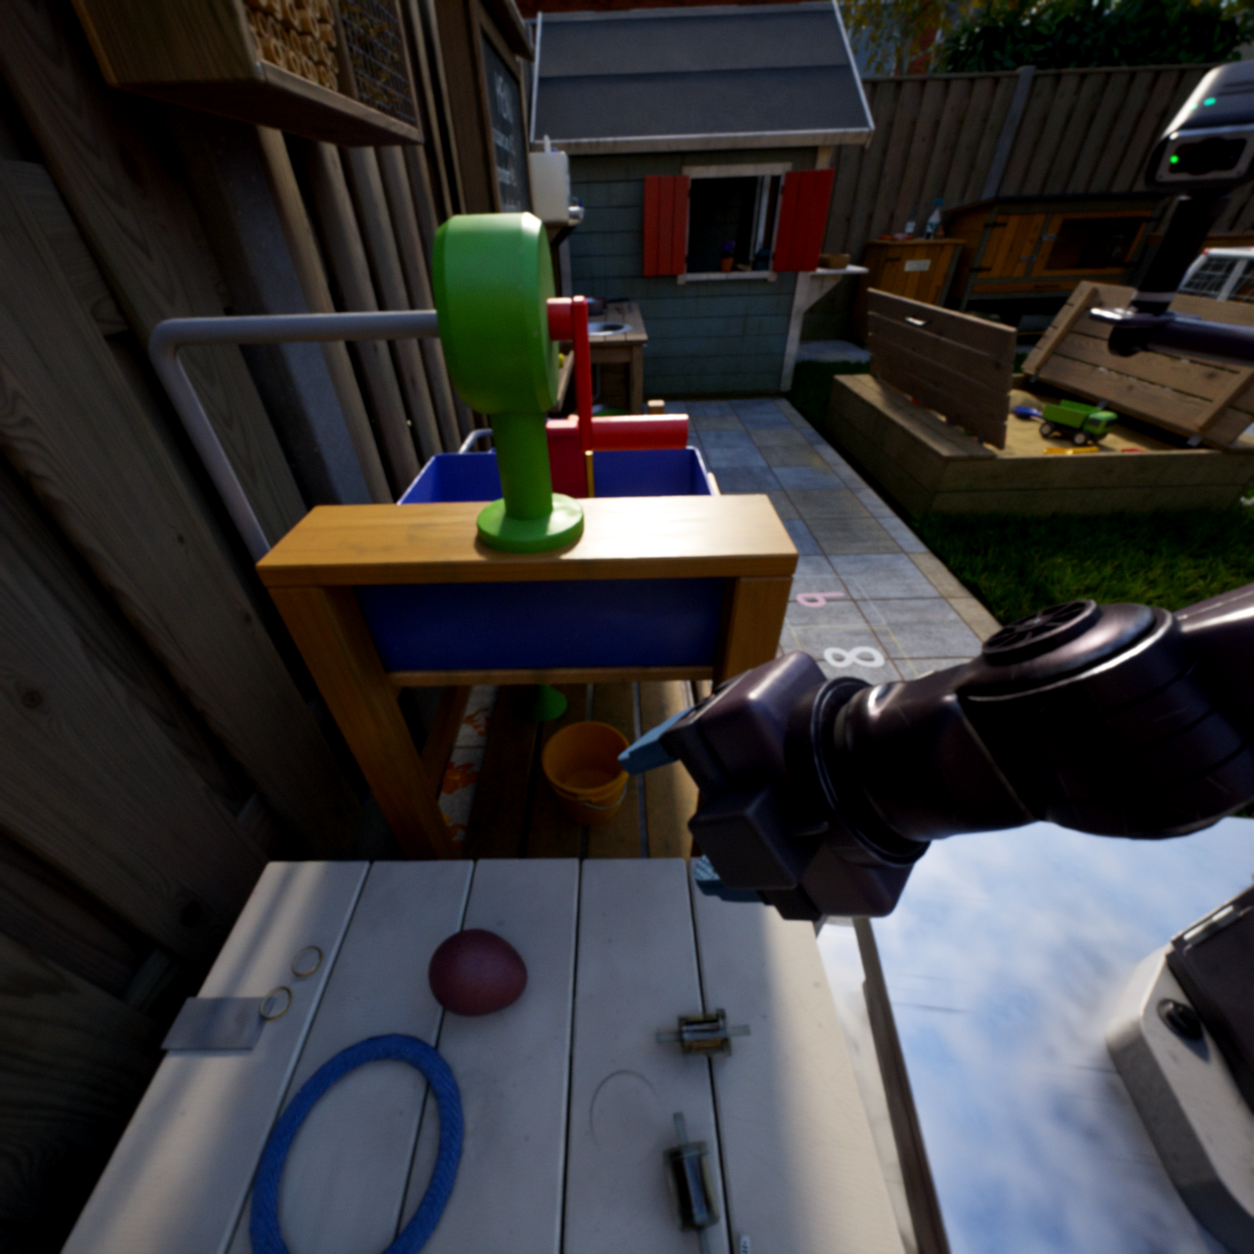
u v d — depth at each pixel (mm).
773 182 3687
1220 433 1975
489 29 1222
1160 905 499
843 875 192
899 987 453
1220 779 119
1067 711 127
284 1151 358
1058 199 4065
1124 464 2004
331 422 781
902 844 184
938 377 2253
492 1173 354
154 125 545
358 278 926
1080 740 128
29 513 430
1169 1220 345
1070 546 1946
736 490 2473
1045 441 2351
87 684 442
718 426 3223
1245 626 119
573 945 465
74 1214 423
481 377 325
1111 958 465
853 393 2721
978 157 4424
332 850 807
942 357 2178
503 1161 358
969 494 2080
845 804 176
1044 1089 398
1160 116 4291
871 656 1532
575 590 480
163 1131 375
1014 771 149
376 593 483
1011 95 4195
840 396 2882
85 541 444
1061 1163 367
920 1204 380
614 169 2906
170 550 527
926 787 157
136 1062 479
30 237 406
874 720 172
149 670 536
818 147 2840
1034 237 4211
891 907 188
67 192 442
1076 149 4415
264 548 454
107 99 470
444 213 1406
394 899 500
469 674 543
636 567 405
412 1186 350
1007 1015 435
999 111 4252
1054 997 444
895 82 4152
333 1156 363
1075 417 2269
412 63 1209
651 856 887
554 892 500
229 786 642
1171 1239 339
